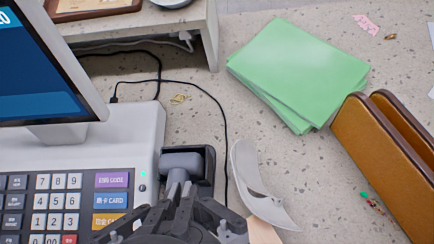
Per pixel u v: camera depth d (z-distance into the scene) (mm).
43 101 361
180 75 625
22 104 368
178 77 624
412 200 369
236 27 662
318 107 500
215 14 607
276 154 512
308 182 482
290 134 525
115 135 507
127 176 471
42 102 362
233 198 490
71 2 524
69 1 526
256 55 571
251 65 562
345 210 453
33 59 305
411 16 598
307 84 524
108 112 397
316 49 555
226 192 493
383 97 424
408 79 536
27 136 537
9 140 540
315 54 550
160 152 474
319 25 626
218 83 600
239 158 468
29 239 478
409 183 360
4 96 357
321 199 466
